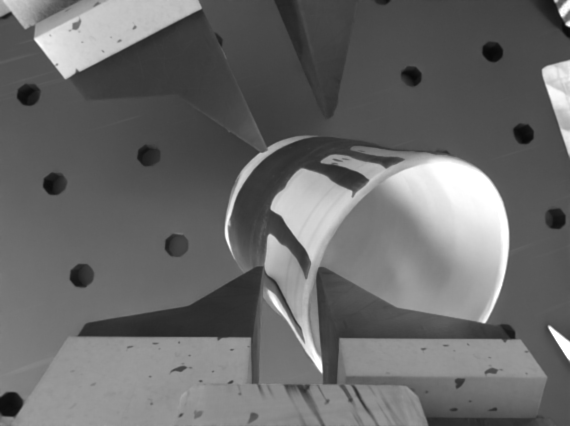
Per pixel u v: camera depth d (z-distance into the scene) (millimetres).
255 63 268
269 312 254
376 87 271
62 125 257
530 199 270
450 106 272
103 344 97
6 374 243
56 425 78
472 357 94
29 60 260
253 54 268
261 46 269
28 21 116
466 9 279
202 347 96
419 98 272
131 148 259
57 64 114
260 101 266
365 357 94
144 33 117
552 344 262
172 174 259
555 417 258
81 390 85
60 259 250
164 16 116
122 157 258
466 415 93
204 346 96
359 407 66
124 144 259
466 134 271
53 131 257
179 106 263
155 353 94
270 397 68
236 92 144
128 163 258
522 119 274
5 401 249
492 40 278
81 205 254
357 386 70
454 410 92
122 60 121
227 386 70
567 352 258
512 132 273
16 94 258
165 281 253
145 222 255
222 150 262
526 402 92
